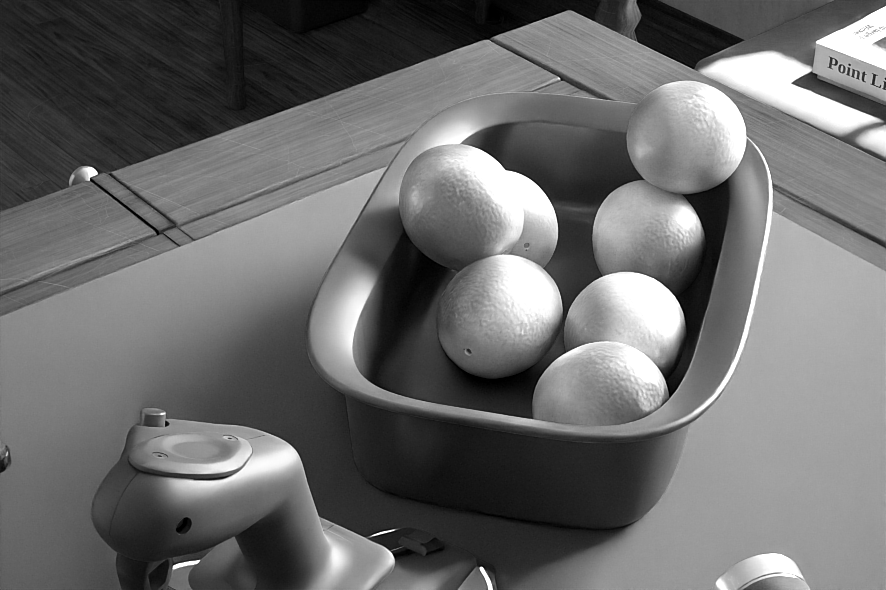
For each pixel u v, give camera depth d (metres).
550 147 1.233
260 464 0.736
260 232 1.251
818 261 1.225
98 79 3.124
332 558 0.818
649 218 1.125
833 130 2.045
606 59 1.486
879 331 1.154
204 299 1.179
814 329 1.155
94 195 1.292
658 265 1.122
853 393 1.097
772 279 1.205
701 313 1.147
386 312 1.089
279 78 3.133
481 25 3.323
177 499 0.690
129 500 0.688
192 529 0.698
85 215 1.268
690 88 1.125
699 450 1.049
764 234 1.090
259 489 0.731
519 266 1.071
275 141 1.362
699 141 1.110
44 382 1.101
